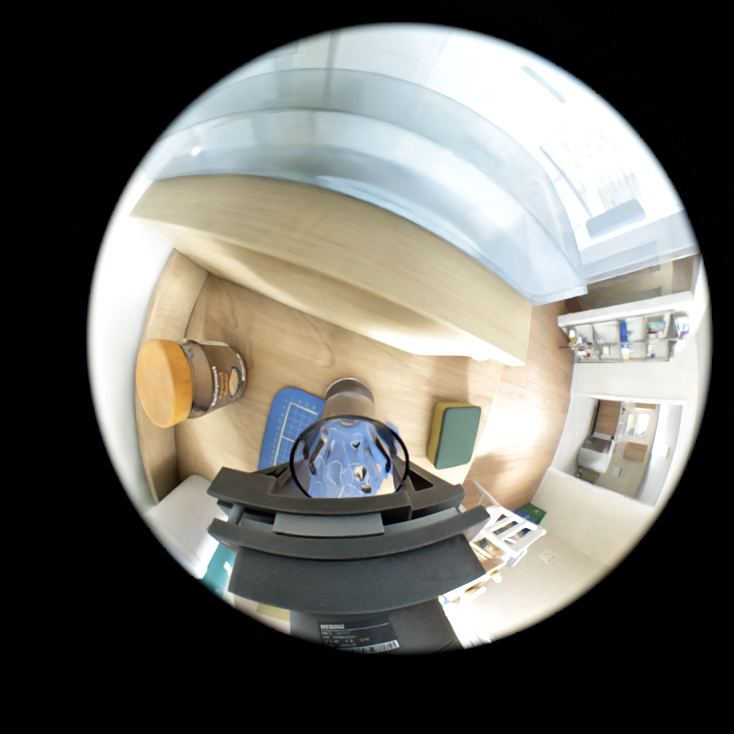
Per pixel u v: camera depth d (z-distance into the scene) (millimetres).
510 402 1483
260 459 148
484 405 257
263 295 168
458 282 69
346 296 80
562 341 1983
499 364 273
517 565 617
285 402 170
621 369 1241
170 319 93
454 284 68
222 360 115
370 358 208
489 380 263
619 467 1520
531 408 1609
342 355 198
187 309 120
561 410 1919
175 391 52
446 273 67
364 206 59
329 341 195
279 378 172
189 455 102
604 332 1457
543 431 1713
